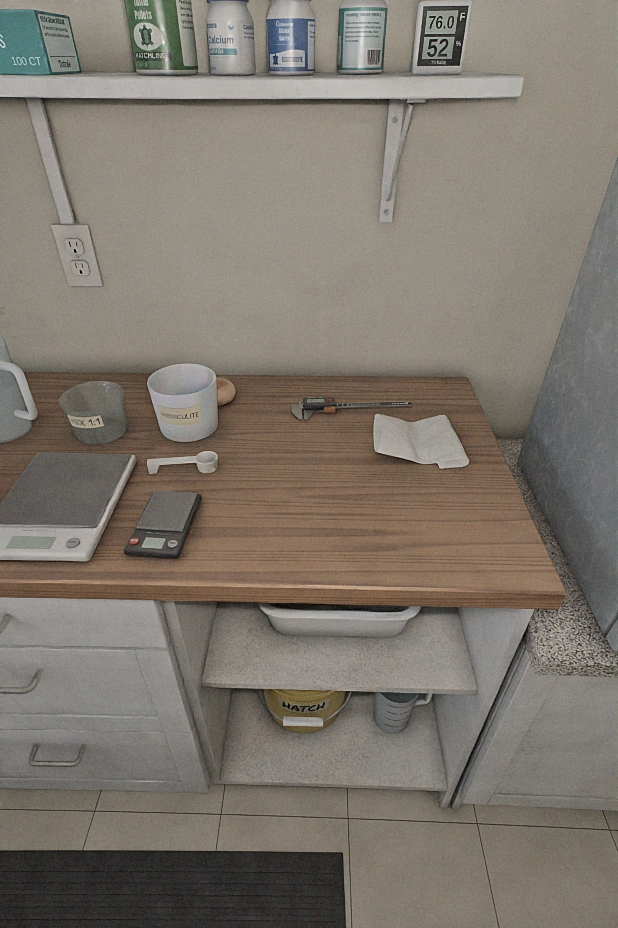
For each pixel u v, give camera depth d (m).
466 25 0.647
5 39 0.661
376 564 0.705
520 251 0.980
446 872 1.158
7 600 0.762
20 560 0.714
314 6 0.777
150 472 0.860
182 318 1.082
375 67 0.714
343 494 0.820
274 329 1.091
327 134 0.874
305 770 1.211
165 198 0.942
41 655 0.844
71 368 1.164
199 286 1.039
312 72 0.707
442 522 0.769
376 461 0.887
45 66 0.677
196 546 0.733
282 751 1.244
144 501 0.808
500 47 0.800
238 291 1.043
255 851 1.186
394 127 0.852
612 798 1.133
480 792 1.130
